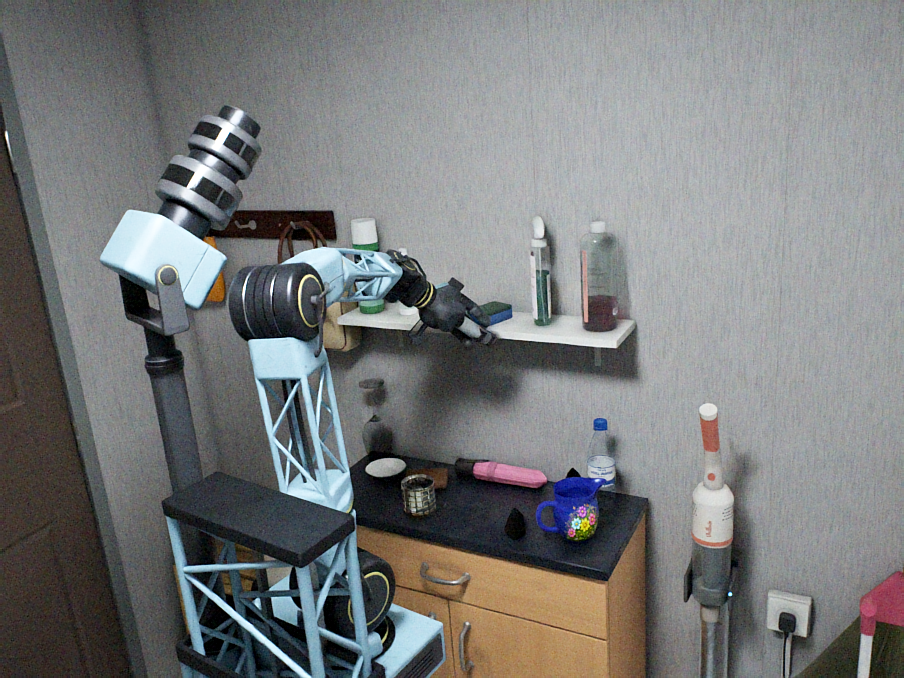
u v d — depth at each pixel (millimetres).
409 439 2271
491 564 1838
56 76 2060
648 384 1880
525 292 1959
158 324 1210
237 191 1252
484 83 1847
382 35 1933
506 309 1920
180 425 1289
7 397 2014
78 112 2124
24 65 1983
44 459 2118
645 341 1851
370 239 2018
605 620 1735
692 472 1894
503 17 1780
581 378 1957
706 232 1713
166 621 2536
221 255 1242
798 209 1614
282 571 2280
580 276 1879
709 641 1871
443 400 2174
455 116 1906
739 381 1776
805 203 1605
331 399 1282
